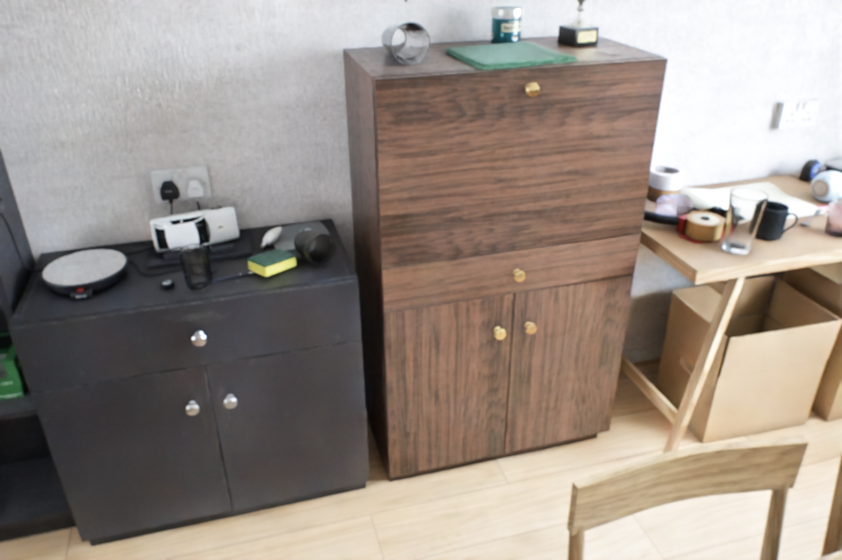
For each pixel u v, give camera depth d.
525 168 1.725
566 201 1.803
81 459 1.754
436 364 1.933
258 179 1.959
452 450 2.102
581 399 2.153
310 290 1.712
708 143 2.326
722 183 2.365
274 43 1.805
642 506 1.146
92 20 1.667
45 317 1.587
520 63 1.609
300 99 1.889
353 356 1.838
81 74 1.714
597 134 1.737
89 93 1.739
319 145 1.962
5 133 1.728
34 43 1.656
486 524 2.011
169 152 1.858
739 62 2.215
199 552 1.933
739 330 2.512
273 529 2.001
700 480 1.157
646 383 2.273
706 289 2.390
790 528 1.988
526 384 2.061
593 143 1.746
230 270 1.784
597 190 1.814
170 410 1.760
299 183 1.997
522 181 1.740
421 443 2.054
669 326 2.399
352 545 1.949
